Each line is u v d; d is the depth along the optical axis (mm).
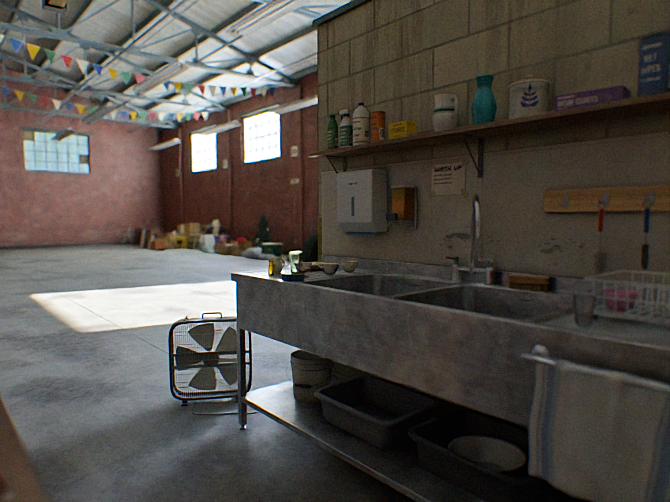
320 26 3037
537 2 1985
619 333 1292
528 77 1903
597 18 1815
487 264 2217
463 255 2314
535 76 2007
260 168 16209
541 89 1850
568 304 1845
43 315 6046
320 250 3144
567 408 1232
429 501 1722
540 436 1292
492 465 1953
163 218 22876
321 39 3037
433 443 1858
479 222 1951
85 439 2656
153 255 15474
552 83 1956
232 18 11893
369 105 2749
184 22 12204
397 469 1938
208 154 19404
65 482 2226
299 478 2248
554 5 1934
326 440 2192
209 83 16280
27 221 19355
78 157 20565
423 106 2456
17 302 6990
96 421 2890
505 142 2125
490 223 2195
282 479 2240
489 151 2185
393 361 1798
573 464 1223
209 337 3198
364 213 2628
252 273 2690
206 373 3222
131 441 2629
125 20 13188
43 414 2998
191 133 20313
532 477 1613
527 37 2025
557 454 1250
